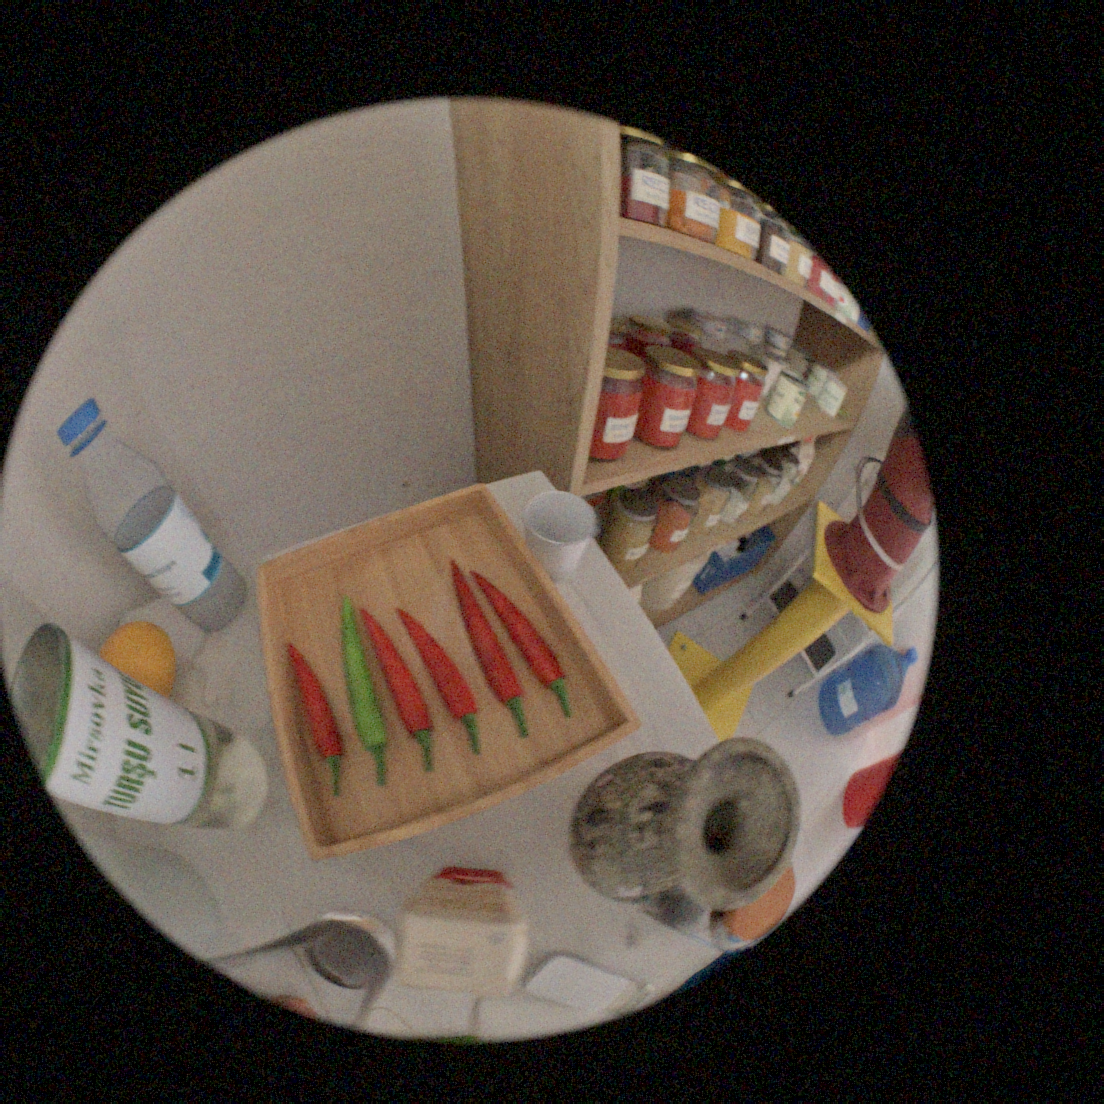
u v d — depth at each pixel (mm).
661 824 110
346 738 211
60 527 203
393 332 497
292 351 459
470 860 169
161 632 227
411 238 380
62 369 179
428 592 273
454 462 754
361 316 457
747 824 84
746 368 411
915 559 524
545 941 131
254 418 516
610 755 200
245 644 261
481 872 145
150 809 99
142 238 192
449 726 214
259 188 231
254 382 469
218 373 429
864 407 542
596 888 116
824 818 630
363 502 750
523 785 166
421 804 185
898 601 623
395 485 747
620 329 464
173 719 133
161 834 160
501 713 217
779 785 86
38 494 168
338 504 729
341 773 197
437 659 224
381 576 284
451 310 496
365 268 398
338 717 219
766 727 915
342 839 172
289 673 236
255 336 413
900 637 613
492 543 297
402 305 465
